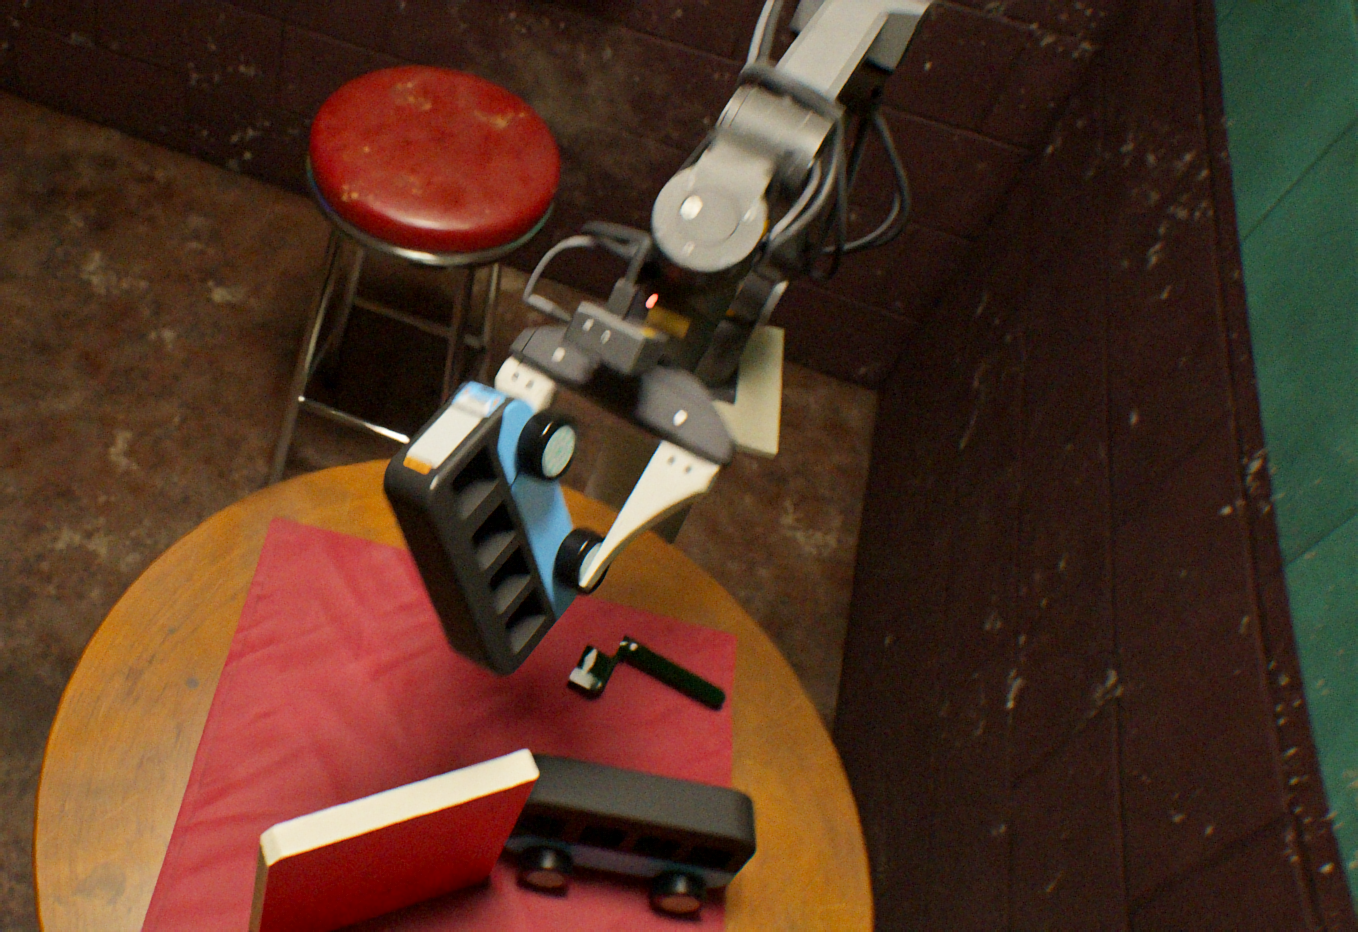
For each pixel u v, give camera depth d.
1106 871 1.156
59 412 2.333
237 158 2.769
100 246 2.612
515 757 0.811
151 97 2.737
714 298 0.748
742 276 0.731
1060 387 1.645
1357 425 1.037
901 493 2.176
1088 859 1.191
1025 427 1.716
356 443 2.361
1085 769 1.249
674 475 0.731
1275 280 1.228
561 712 1.023
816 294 2.476
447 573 0.693
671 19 2.192
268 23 2.496
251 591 1.062
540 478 0.692
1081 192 1.826
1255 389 1.191
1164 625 1.199
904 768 1.719
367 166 1.711
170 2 2.546
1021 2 1.973
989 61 2.052
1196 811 1.060
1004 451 1.762
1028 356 1.801
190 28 2.572
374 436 2.376
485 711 1.016
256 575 1.072
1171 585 1.211
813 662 2.173
